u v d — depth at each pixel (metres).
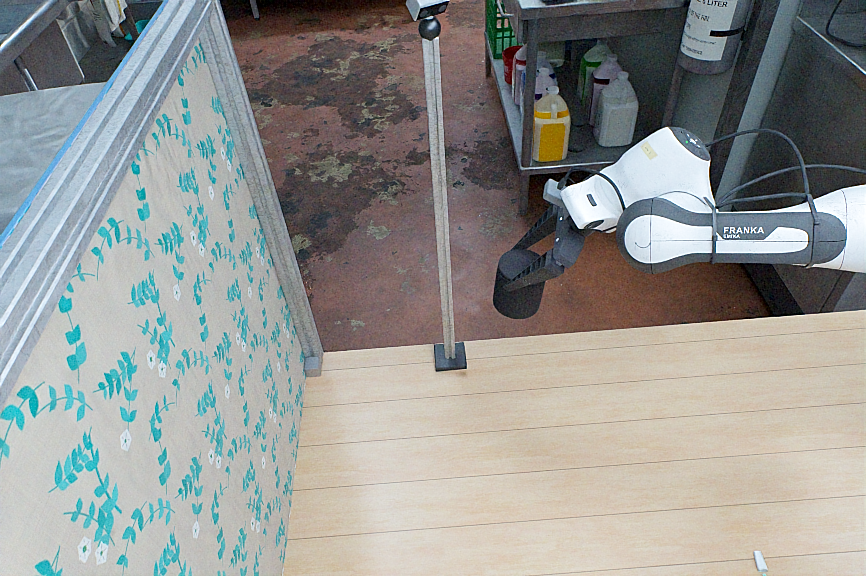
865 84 1.589
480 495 0.986
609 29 2.190
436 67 0.761
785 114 1.957
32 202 0.406
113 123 0.474
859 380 1.098
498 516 0.960
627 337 1.199
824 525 0.922
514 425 1.074
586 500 0.970
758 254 0.733
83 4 3.706
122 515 0.486
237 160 0.854
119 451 0.488
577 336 1.208
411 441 1.063
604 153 2.548
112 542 0.469
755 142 2.147
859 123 1.629
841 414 1.052
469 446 1.050
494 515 0.961
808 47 1.817
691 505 0.955
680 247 0.774
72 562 0.418
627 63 3.098
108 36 3.605
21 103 1.582
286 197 2.886
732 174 2.291
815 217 0.696
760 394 1.090
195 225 0.683
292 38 4.188
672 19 2.513
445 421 1.087
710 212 0.767
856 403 1.066
